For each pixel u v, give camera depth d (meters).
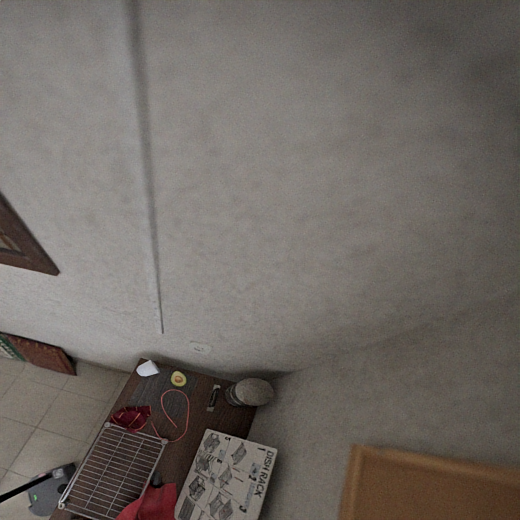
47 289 0.556
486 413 0.209
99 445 0.751
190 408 0.790
